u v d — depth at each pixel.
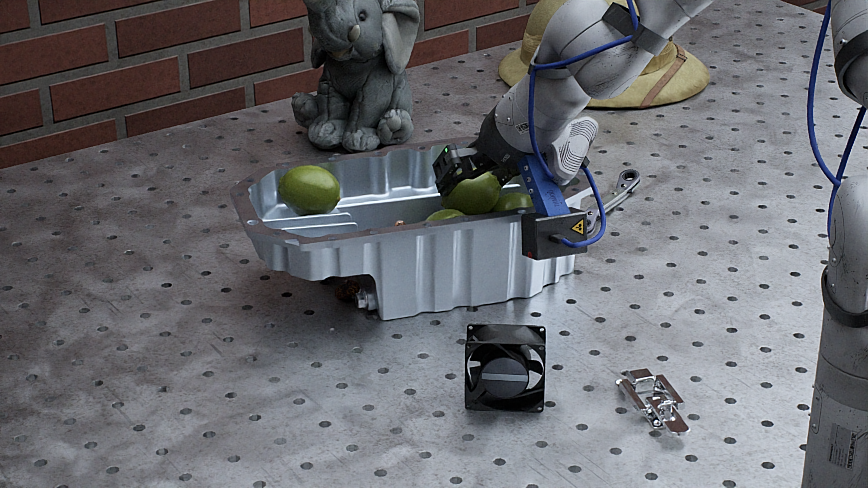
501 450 1.472
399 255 1.657
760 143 2.133
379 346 1.647
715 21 2.601
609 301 1.733
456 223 1.647
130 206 1.963
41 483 1.429
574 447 1.475
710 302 1.729
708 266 1.807
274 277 1.788
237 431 1.503
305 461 1.457
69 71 2.215
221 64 2.367
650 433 1.502
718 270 1.798
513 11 2.692
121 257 1.836
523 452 1.468
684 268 1.803
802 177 2.031
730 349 1.637
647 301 1.732
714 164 2.070
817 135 2.157
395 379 1.587
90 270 1.807
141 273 1.799
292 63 2.447
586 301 1.733
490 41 2.686
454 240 1.669
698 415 1.524
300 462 1.456
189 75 2.340
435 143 1.842
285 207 1.792
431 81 2.356
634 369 1.602
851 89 1.324
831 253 1.243
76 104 2.242
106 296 1.750
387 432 1.500
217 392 1.567
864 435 1.270
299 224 1.734
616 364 1.611
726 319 1.695
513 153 1.663
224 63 2.370
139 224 1.916
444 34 2.616
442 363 1.615
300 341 1.657
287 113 2.242
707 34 2.542
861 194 1.200
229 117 2.230
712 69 2.395
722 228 1.897
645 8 1.479
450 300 1.707
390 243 1.646
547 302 1.731
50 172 2.059
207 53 2.345
